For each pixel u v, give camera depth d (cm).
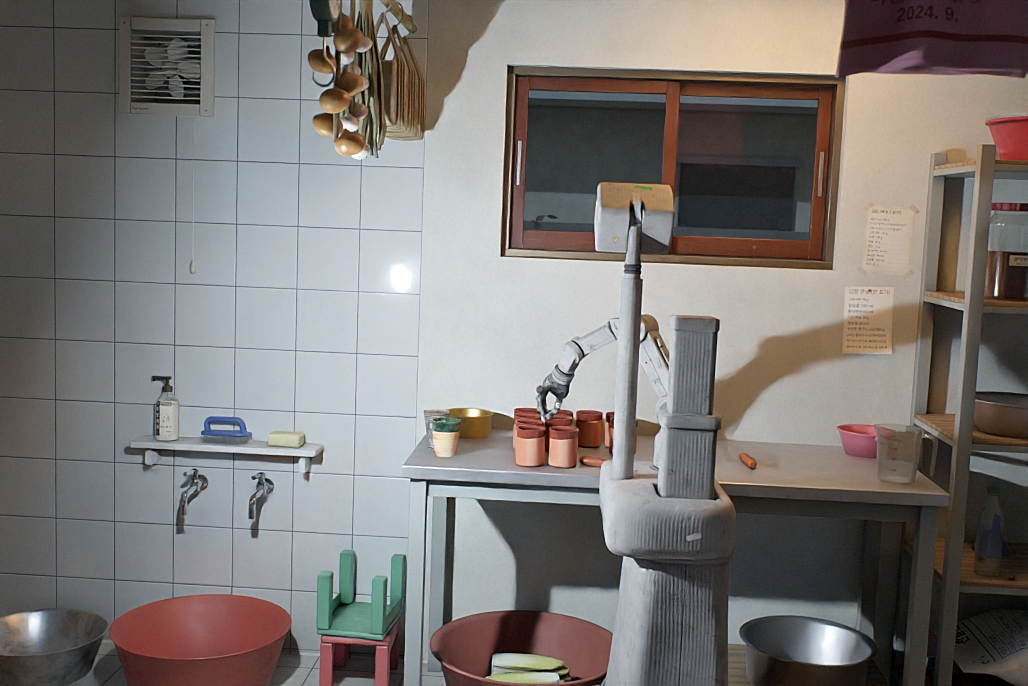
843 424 351.0
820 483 298.0
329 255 355.9
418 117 331.9
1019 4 178.7
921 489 295.6
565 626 354.6
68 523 370.8
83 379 365.3
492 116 348.1
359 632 336.7
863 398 349.8
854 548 354.8
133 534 369.7
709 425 253.4
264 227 356.3
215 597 366.5
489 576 363.4
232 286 359.0
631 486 260.7
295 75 350.7
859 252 345.2
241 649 362.4
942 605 310.8
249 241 357.1
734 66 341.9
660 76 347.5
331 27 245.6
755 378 351.3
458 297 354.6
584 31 343.7
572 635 352.8
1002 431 311.3
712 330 252.7
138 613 351.7
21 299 363.9
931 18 178.1
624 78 350.5
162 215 358.0
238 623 364.5
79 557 371.7
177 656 359.2
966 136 339.6
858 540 354.5
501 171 349.7
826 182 353.7
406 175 351.7
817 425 351.6
